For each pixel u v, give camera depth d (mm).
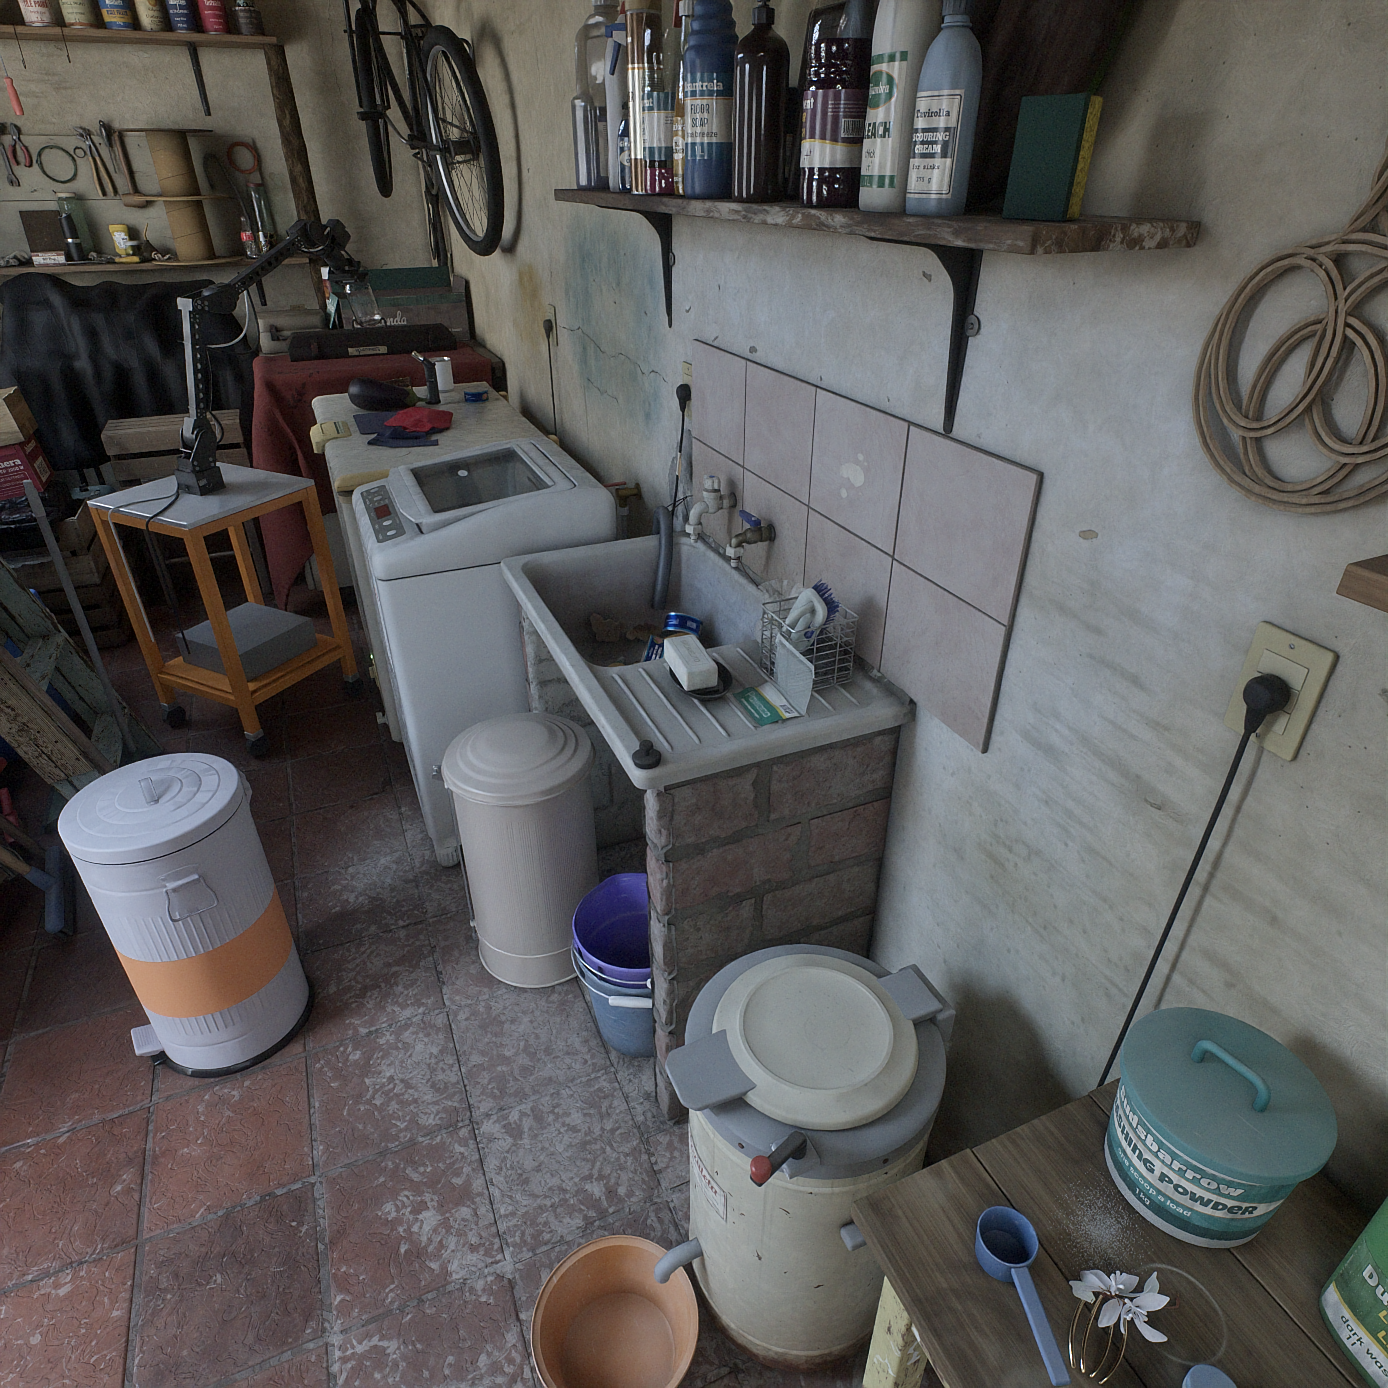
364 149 4253
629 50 1475
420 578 1973
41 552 3237
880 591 1427
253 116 4032
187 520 2462
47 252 3811
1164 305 879
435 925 2217
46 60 3682
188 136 3975
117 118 3853
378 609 2244
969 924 1413
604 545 2011
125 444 3438
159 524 2498
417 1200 1629
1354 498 742
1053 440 1046
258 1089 1825
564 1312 1431
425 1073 1856
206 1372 1398
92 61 3738
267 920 1811
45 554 3273
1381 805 787
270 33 3921
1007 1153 917
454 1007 2005
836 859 1564
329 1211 1612
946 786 1392
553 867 1890
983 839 1333
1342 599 781
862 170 1001
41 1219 1601
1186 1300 798
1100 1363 748
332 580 2941
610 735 1355
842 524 1490
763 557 1791
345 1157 1700
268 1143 1724
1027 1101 1369
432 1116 1772
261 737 2837
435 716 2151
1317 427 758
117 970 2095
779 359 1590
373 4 3342
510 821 1801
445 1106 1791
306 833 2523
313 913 2253
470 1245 1561
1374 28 672
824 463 1502
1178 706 963
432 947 2158
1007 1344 768
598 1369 1396
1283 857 885
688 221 1810
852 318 1362
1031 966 1291
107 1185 1654
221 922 1702
